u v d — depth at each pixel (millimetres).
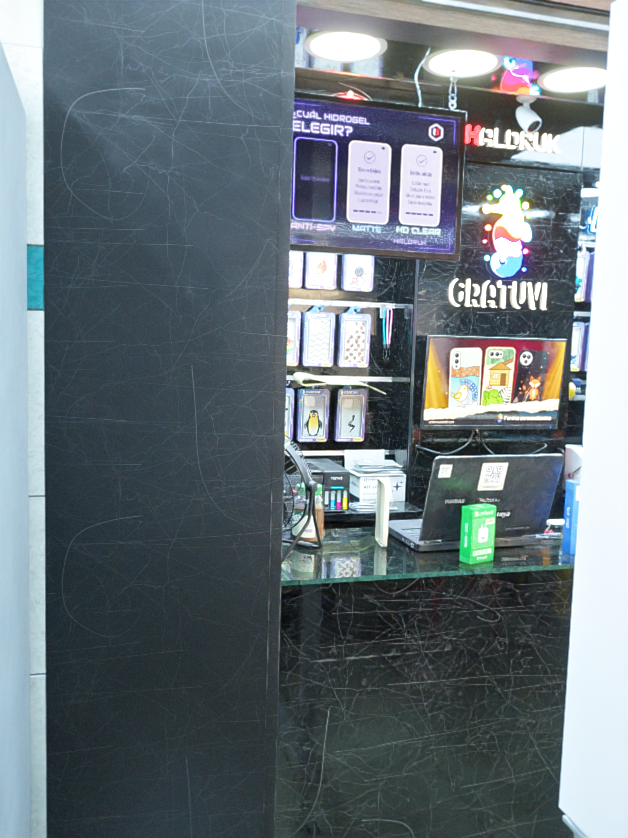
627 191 812
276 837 1510
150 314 1225
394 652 1538
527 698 1634
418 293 2705
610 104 840
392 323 2914
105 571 1248
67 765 1263
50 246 1174
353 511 2593
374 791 1558
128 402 1230
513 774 1644
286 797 1507
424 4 1302
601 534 853
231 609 1312
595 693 863
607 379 844
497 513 1695
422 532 1658
